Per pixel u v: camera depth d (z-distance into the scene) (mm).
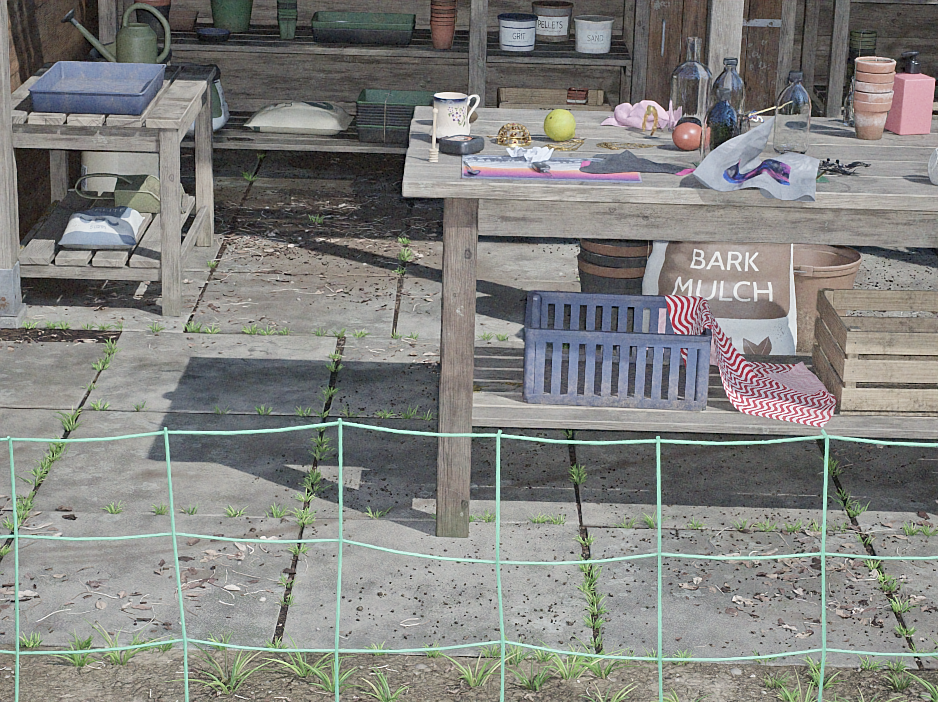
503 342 5740
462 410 4345
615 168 4274
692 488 4743
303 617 4045
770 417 4492
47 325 5744
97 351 5562
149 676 3796
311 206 7125
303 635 3971
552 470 4825
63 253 5880
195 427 5033
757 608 4139
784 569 4320
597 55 7388
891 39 7869
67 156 6539
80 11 7189
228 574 4224
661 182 4200
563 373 4717
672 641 3986
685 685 3821
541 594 4173
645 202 4163
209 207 6555
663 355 4888
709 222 4244
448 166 4283
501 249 6670
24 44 6303
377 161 7806
